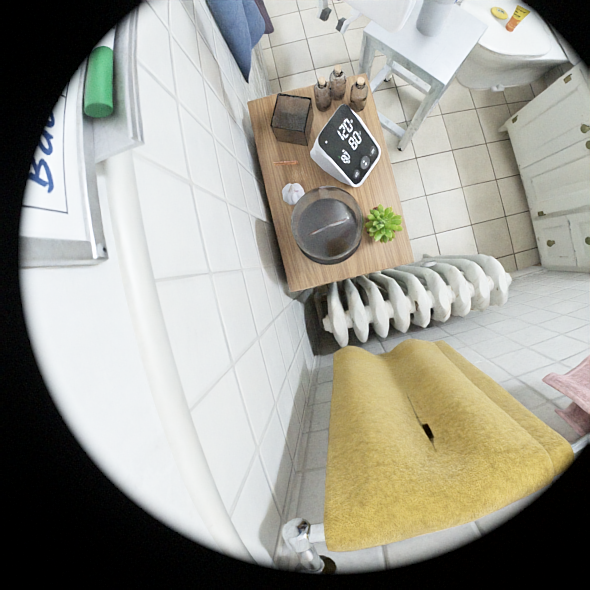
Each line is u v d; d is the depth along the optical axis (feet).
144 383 0.547
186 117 1.076
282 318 1.946
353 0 1.152
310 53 4.788
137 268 0.587
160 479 0.491
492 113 4.755
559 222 3.728
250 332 1.268
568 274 3.667
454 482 0.759
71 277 0.430
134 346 0.549
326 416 1.854
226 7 1.725
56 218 0.391
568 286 3.155
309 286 2.132
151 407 0.545
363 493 0.798
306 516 1.050
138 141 0.496
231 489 0.737
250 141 2.267
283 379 1.602
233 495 0.735
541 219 4.170
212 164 1.277
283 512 1.034
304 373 2.230
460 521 0.671
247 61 2.326
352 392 1.384
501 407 1.074
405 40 2.752
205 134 1.260
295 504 1.131
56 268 0.400
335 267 2.131
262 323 1.476
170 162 0.882
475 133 4.754
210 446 0.713
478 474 0.756
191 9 1.326
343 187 2.135
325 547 0.871
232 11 1.795
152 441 0.513
